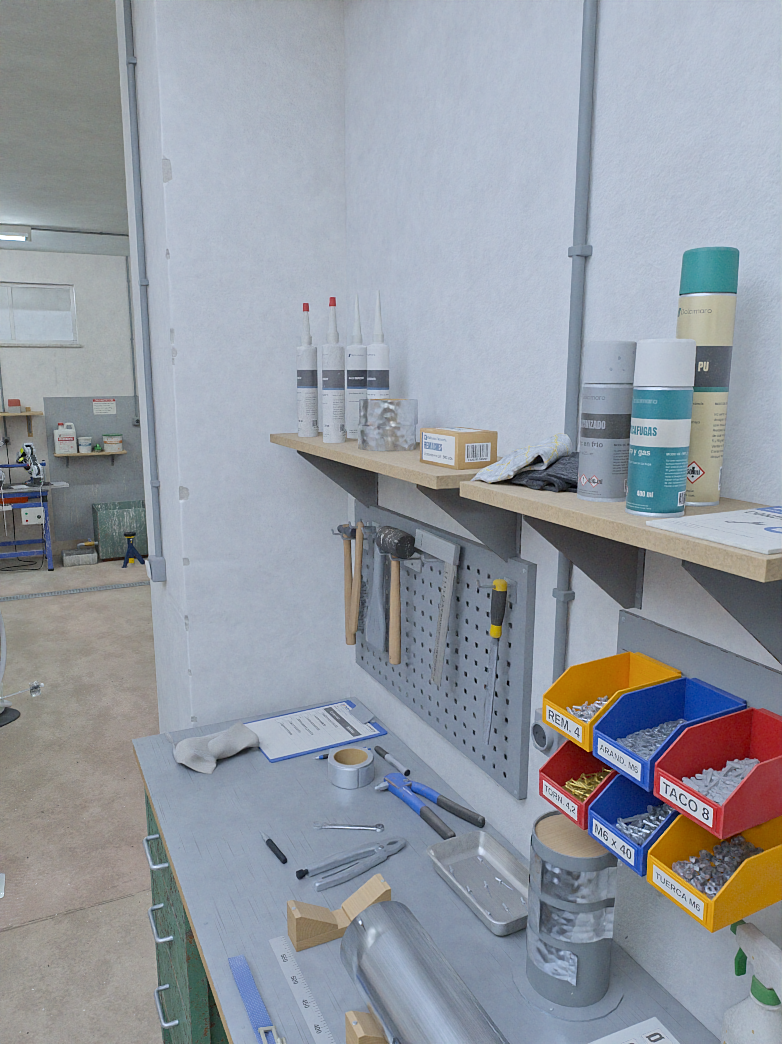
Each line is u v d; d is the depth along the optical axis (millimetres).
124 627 5545
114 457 7749
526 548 1408
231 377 1953
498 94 1366
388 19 1706
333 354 1678
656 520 819
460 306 1540
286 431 2041
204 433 1949
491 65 1377
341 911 1313
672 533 779
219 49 1802
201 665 2057
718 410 911
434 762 1814
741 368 961
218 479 1986
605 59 1124
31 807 3268
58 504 7602
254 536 2056
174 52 1762
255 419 1999
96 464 7688
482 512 1387
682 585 1079
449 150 1527
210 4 1776
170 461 2025
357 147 1906
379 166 1807
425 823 1600
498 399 1448
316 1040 1079
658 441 846
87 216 5490
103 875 2831
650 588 1135
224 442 1975
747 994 1035
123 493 7850
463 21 1444
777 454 926
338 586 2190
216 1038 1676
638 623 1153
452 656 1651
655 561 1122
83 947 2477
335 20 1904
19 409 7071
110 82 2908
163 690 2492
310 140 1931
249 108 1855
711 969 1089
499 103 1365
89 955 2443
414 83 1628
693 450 921
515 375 1393
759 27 898
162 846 1772
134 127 2015
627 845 959
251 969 1209
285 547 2099
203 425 1945
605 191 1148
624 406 938
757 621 865
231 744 1860
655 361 833
